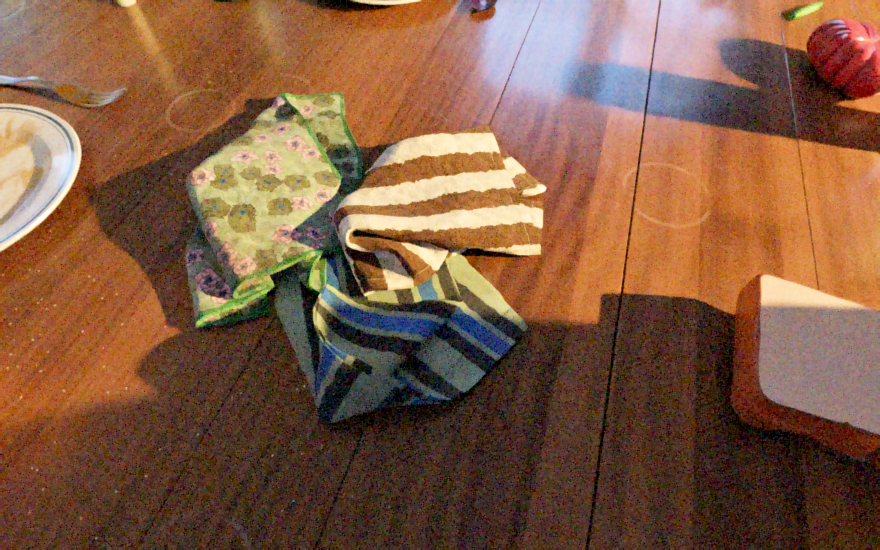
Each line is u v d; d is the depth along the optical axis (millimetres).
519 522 277
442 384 317
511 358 334
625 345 341
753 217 412
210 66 518
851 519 282
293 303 343
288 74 512
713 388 325
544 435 305
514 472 292
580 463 296
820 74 516
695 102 499
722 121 483
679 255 387
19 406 309
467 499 283
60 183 394
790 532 277
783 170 445
